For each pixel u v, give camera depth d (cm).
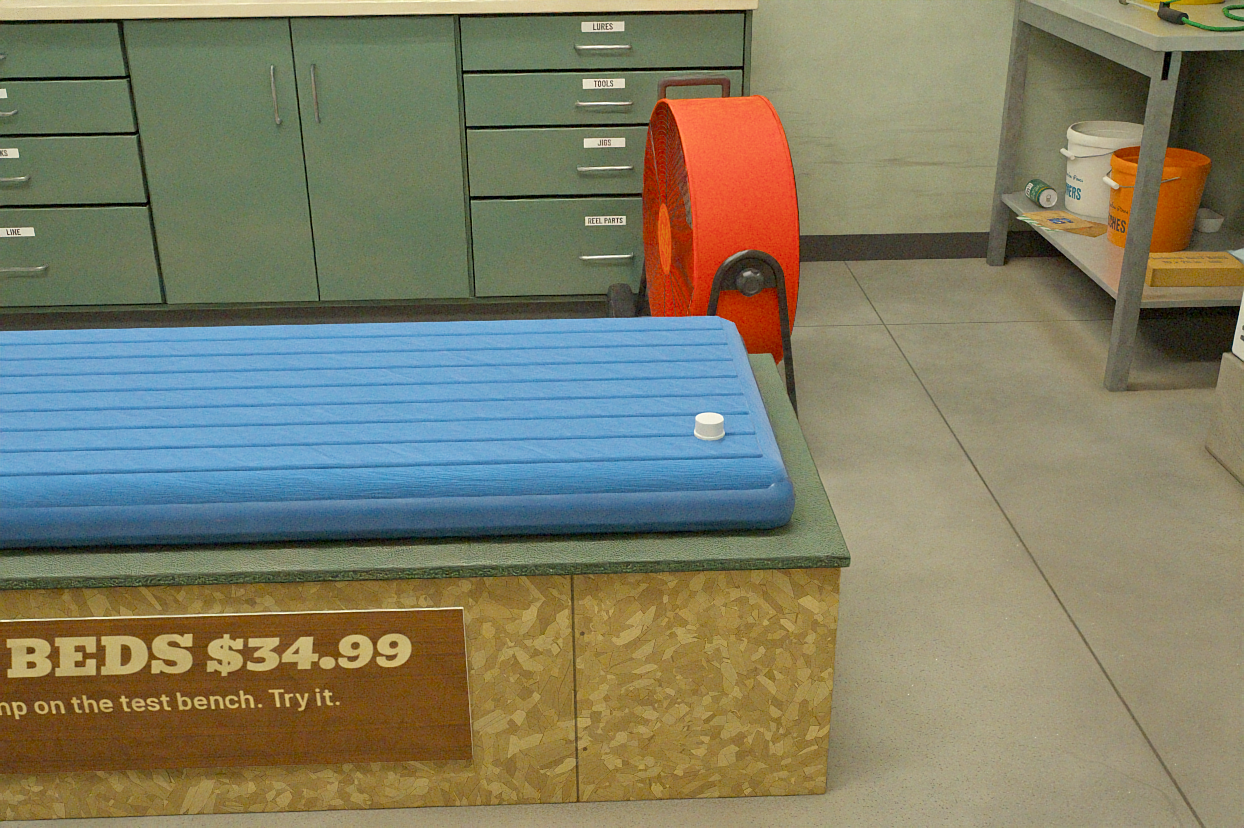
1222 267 328.4
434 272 361.7
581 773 191.6
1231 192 383.6
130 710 183.6
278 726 185.6
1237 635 231.7
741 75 342.5
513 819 190.8
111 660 180.1
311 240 356.7
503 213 355.5
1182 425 311.4
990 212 424.8
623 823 189.8
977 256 430.2
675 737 189.5
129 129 342.5
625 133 347.7
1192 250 357.7
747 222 277.9
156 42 333.8
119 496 176.4
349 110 342.6
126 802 190.8
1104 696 216.0
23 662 179.7
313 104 341.6
